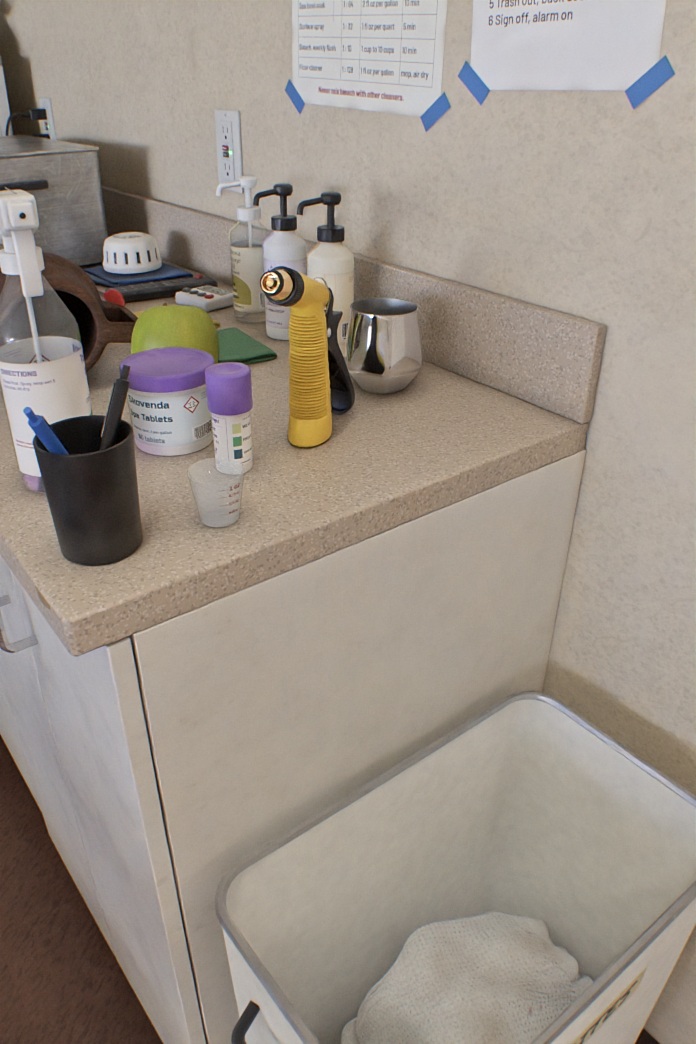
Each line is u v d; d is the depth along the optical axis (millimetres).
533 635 907
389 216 940
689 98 616
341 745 758
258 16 1016
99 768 708
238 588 588
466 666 842
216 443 673
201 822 675
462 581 770
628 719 883
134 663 559
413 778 810
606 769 835
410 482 677
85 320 932
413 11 809
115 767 647
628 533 804
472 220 839
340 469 697
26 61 1707
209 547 585
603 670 891
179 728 611
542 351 798
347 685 723
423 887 929
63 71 1563
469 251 857
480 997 792
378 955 929
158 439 706
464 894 1012
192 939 740
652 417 739
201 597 569
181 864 682
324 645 679
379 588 693
